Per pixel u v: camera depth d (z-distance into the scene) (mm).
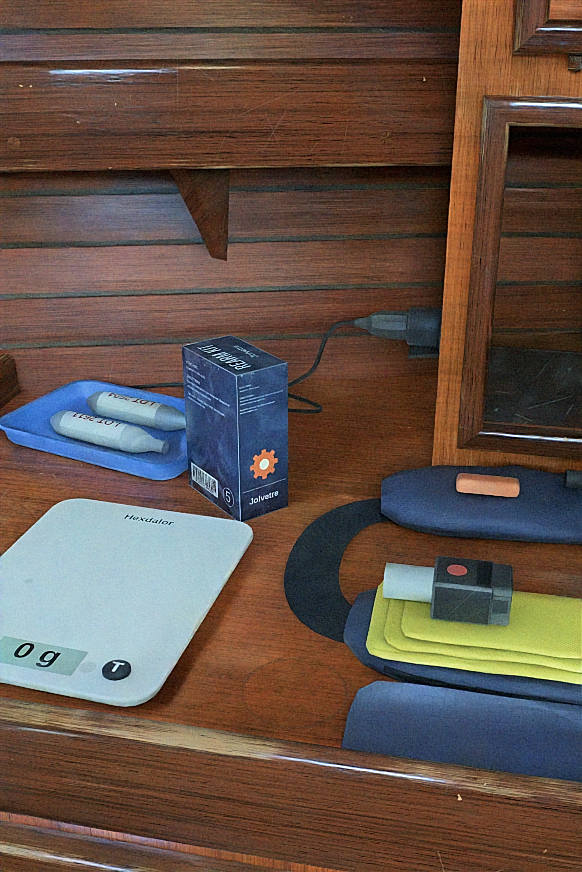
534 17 692
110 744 504
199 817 513
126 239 1022
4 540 760
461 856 486
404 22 1003
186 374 797
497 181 751
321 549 737
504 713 552
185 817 515
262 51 994
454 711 556
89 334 1041
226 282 1043
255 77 806
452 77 821
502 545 754
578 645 570
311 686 601
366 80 815
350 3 993
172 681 605
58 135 810
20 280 1022
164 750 498
